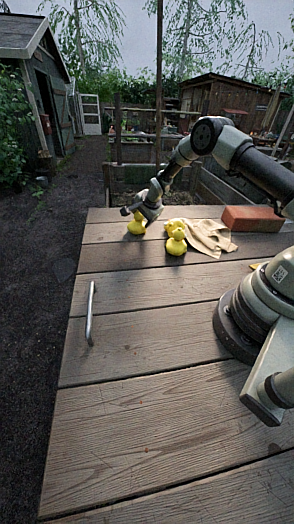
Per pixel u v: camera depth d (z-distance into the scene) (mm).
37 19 3621
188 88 9659
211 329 403
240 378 327
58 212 2717
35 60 3518
